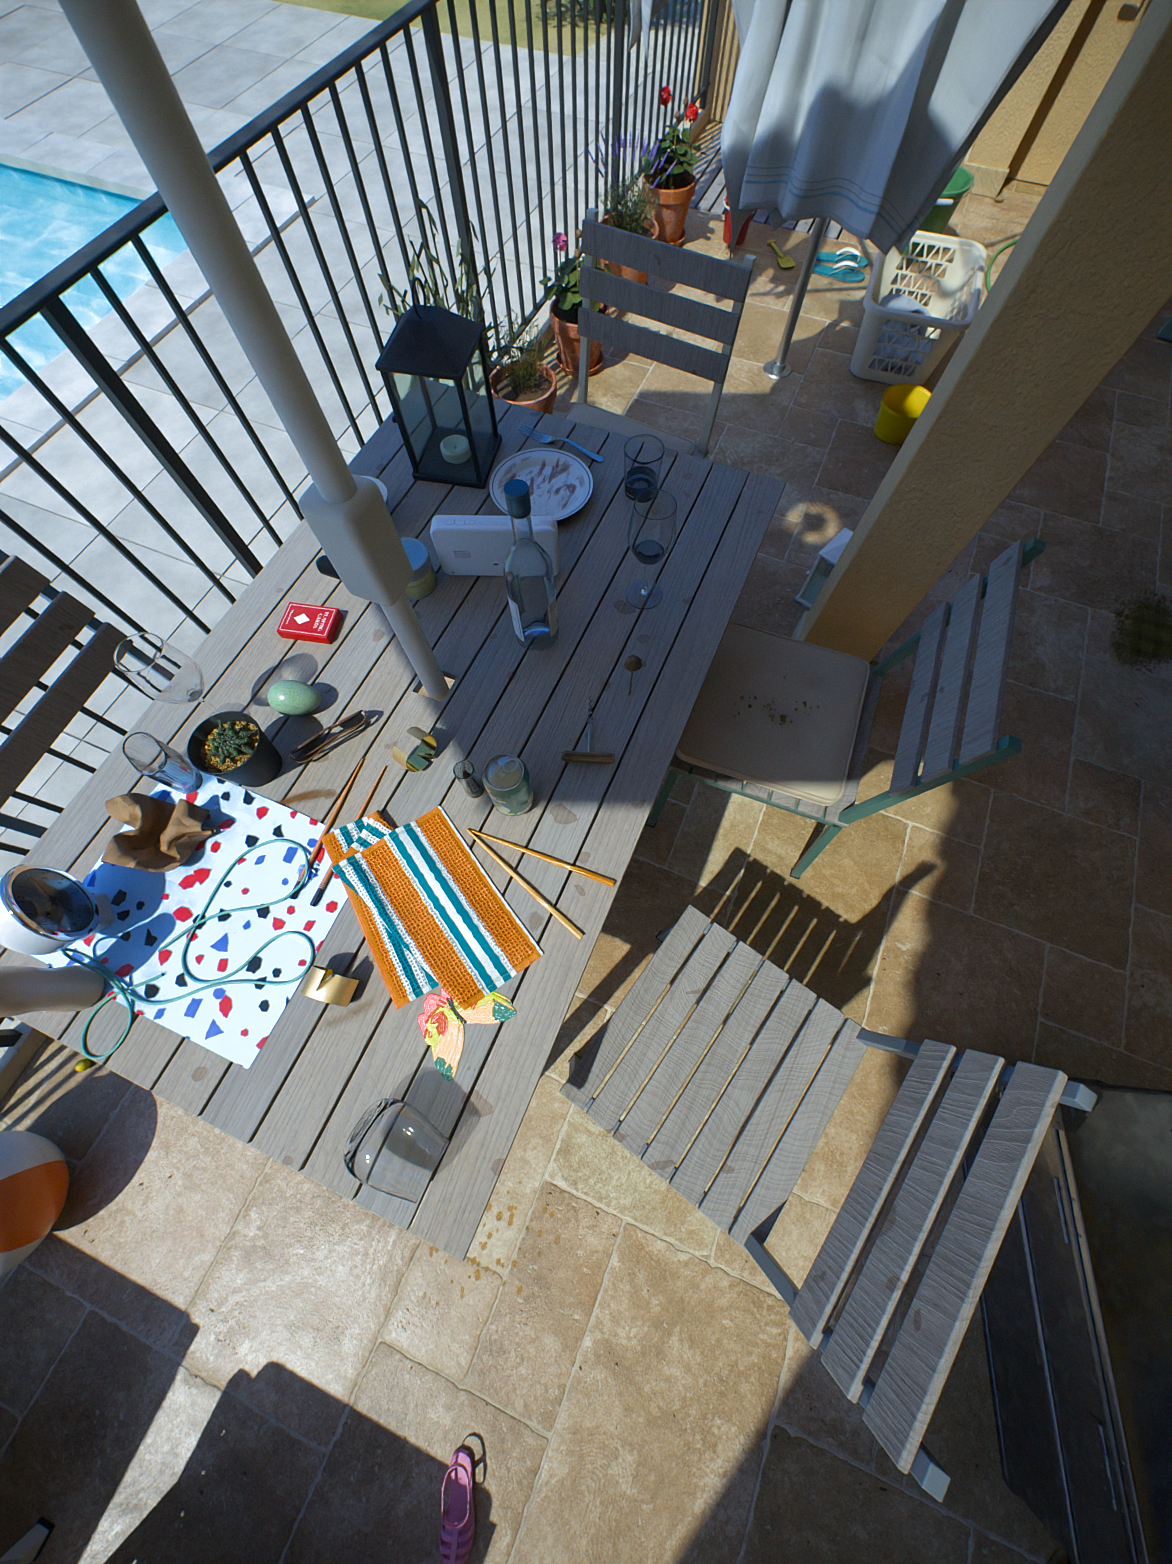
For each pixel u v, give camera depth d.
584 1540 1.072
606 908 0.794
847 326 2.472
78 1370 1.167
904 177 1.327
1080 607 1.900
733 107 1.274
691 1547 1.068
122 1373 1.165
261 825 0.840
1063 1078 0.616
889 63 1.189
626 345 1.411
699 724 1.186
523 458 1.107
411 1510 1.088
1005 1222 0.567
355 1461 1.114
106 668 1.060
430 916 0.781
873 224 1.322
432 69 1.444
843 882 1.552
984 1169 0.616
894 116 1.201
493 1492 1.097
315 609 0.968
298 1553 1.066
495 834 0.836
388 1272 1.228
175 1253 1.241
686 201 2.520
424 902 0.788
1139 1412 0.882
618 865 0.818
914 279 2.600
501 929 0.776
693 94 2.912
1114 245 0.741
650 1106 0.951
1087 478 2.125
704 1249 1.243
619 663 0.948
